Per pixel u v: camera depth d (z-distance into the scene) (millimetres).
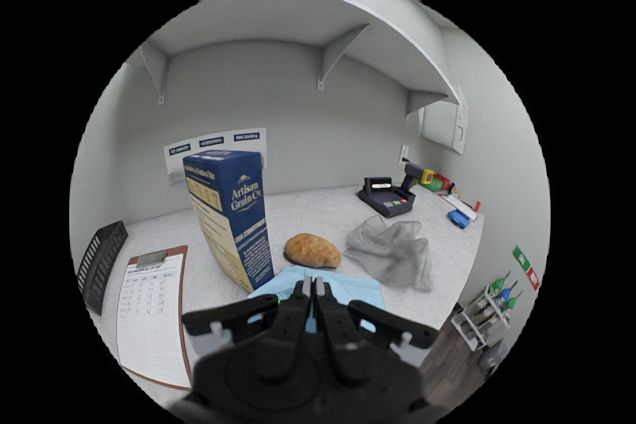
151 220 325
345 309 79
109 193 173
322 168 548
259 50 224
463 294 729
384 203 445
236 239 127
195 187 127
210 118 301
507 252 343
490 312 324
